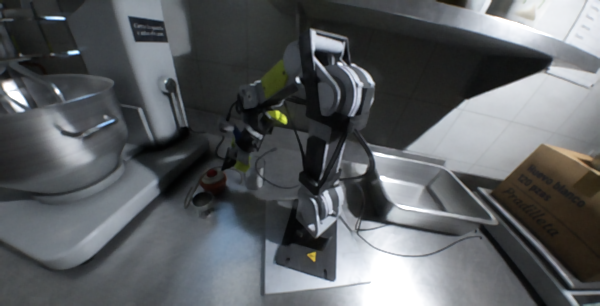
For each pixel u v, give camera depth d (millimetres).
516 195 487
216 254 338
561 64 301
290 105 632
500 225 486
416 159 656
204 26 524
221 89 636
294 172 599
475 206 452
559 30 382
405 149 660
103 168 334
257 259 343
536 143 560
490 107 525
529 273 388
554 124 514
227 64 581
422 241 431
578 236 333
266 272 315
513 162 616
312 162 270
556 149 414
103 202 329
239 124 689
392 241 421
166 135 492
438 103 547
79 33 337
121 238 330
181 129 511
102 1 297
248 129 399
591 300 284
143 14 350
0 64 211
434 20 280
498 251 474
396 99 562
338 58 247
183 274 299
